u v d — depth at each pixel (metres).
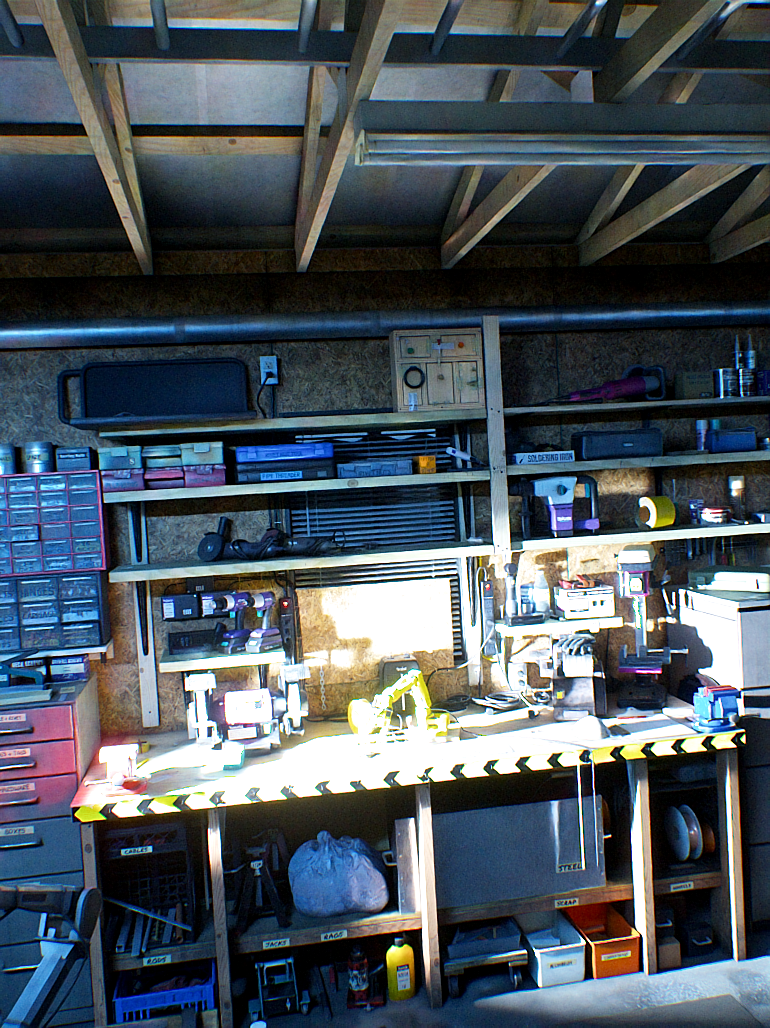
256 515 3.848
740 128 2.278
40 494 3.589
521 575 4.050
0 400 3.664
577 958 3.347
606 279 4.073
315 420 3.572
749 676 3.571
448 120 2.155
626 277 4.088
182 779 3.178
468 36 2.176
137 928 3.291
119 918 3.384
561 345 4.047
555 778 3.804
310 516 3.913
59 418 3.637
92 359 3.718
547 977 3.329
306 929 3.244
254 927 3.274
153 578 3.489
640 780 3.341
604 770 3.829
